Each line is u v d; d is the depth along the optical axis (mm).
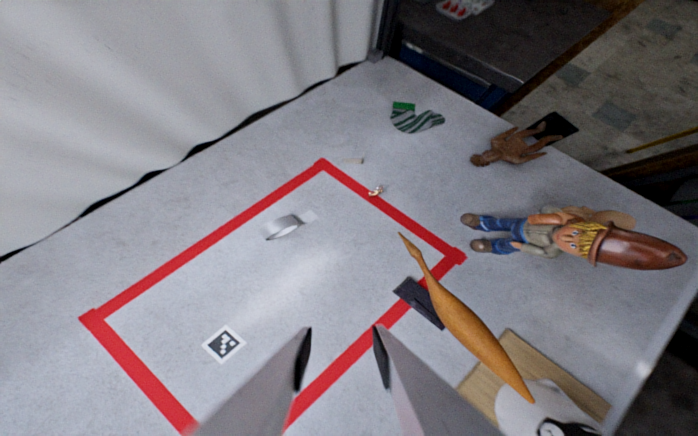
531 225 436
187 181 621
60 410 445
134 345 486
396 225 601
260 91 643
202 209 595
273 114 710
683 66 2145
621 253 289
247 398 60
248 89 617
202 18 418
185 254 555
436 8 896
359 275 554
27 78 332
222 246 565
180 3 383
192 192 611
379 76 783
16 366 466
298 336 101
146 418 445
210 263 550
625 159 1751
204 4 400
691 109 1959
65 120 394
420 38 890
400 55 1043
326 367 486
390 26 690
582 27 909
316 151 670
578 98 1952
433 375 70
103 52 362
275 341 499
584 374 500
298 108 722
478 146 698
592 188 663
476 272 567
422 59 990
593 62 2116
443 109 743
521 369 488
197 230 576
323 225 593
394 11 647
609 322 539
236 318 511
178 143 610
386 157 672
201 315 511
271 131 688
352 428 452
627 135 1833
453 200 632
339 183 637
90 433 435
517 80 798
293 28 547
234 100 619
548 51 852
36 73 337
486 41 858
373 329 111
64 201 535
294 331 507
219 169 637
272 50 549
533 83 1361
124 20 353
